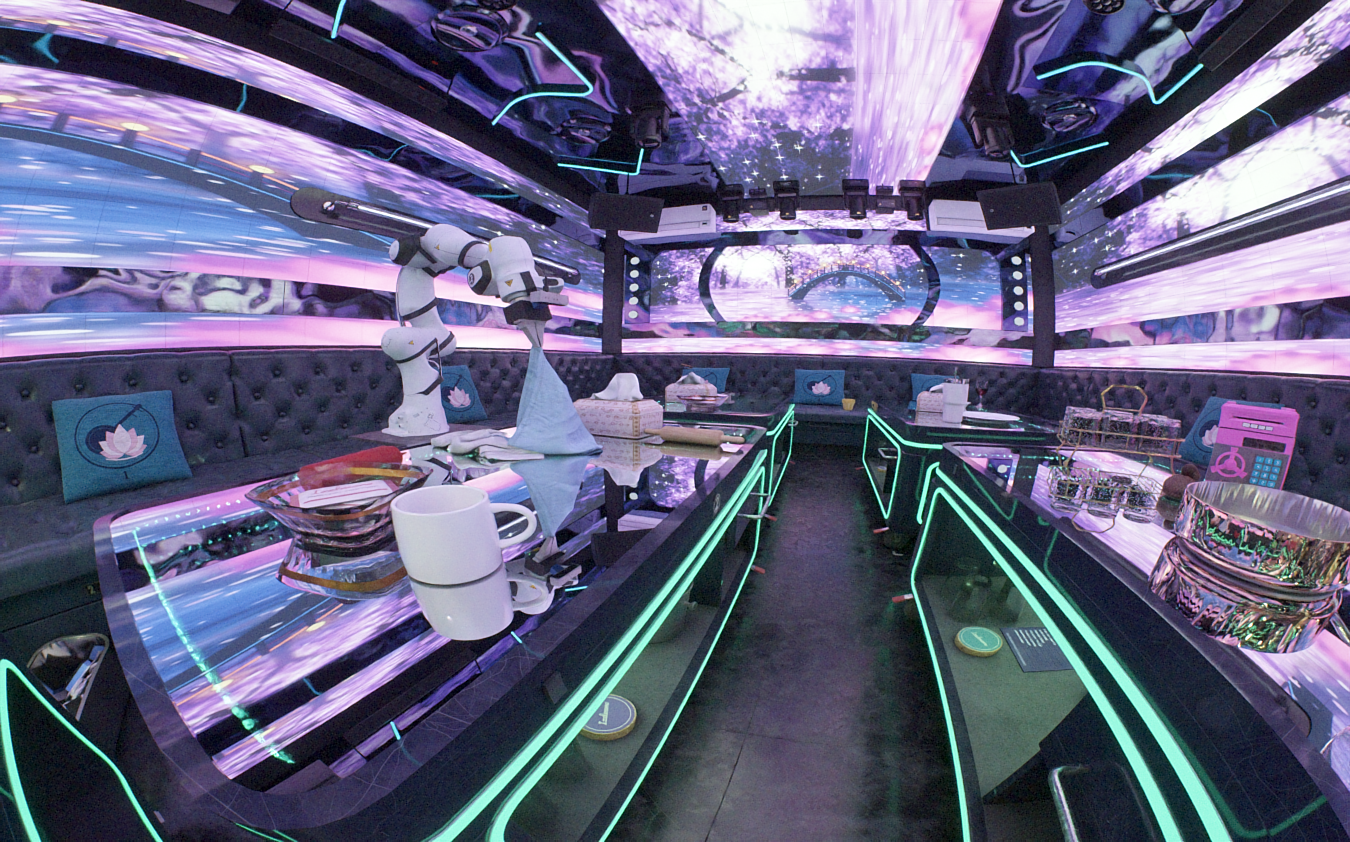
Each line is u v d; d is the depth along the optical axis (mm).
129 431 621
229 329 1108
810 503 1924
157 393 761
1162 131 957
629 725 448
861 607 994
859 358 3444
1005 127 1501
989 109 1455
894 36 1090
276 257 1227
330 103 1113
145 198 600
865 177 2853
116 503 493
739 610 1016
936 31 980
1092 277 2123
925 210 2851
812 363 3555
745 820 348
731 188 3248
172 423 781
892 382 3349
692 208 3540
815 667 751
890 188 2818
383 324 1868
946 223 2888
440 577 273
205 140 699
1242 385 879
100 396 587
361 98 1244
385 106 1394
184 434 886
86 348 564
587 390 3642
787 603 1044
